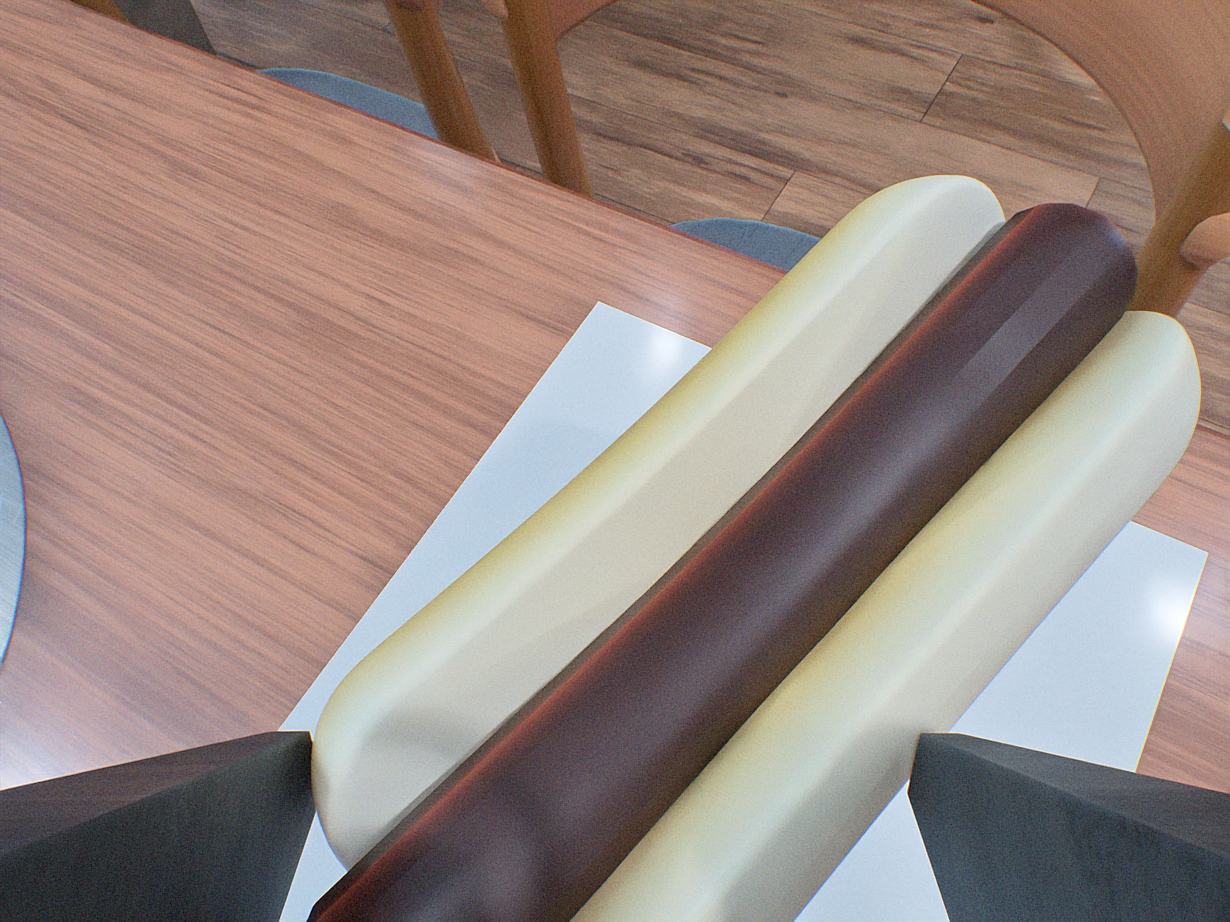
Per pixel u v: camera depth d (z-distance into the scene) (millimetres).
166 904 85
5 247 497
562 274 459
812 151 1530
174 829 86
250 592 387
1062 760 101
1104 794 83
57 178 521
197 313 464
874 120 1554
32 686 374
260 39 1786
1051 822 87
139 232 495
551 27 647
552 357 435
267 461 418
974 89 1572
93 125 541
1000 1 613
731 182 1510
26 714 368
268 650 374
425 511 399
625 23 1728
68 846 69
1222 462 383
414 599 379
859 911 311
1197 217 467
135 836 79
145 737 360
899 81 1595
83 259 489
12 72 571
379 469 412
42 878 66
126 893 78
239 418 431
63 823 71
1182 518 372
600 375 426
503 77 1679
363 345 447
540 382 427
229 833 98
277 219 492
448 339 444
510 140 1597
